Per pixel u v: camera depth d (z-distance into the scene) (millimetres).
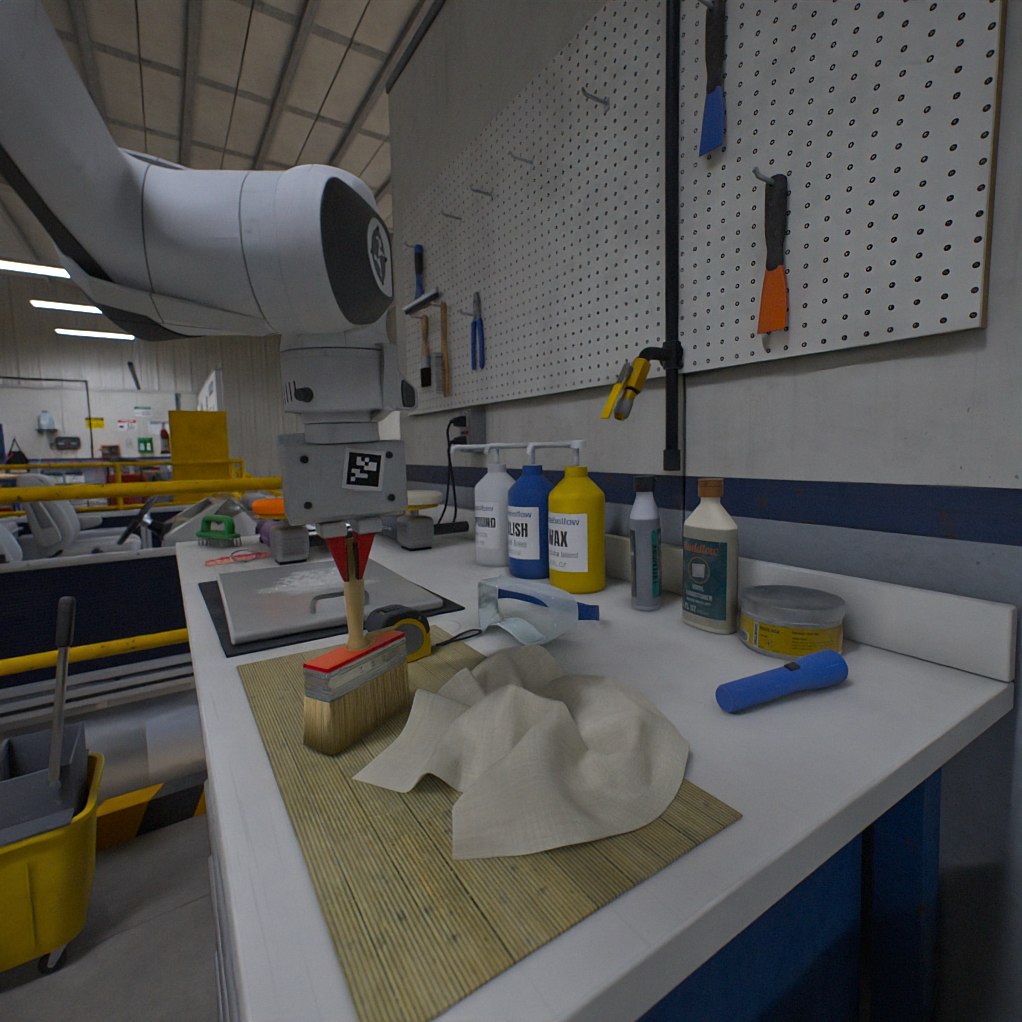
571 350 1123
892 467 658
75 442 10713
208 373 11971
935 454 621
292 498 423
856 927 619
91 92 3947
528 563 1042
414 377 1809
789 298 732
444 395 1571
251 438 12512
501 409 1404
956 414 603
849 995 617
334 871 324
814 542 743
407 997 250
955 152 576
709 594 724
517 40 1251
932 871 589
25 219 7742
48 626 2621
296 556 1224
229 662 658
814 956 569
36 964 1246
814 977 571
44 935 1188
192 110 4145
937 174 590
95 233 288
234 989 416
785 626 627
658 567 830
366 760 440
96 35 3482
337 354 404
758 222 763
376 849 341
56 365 10577
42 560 2584
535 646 570
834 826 370
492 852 335
